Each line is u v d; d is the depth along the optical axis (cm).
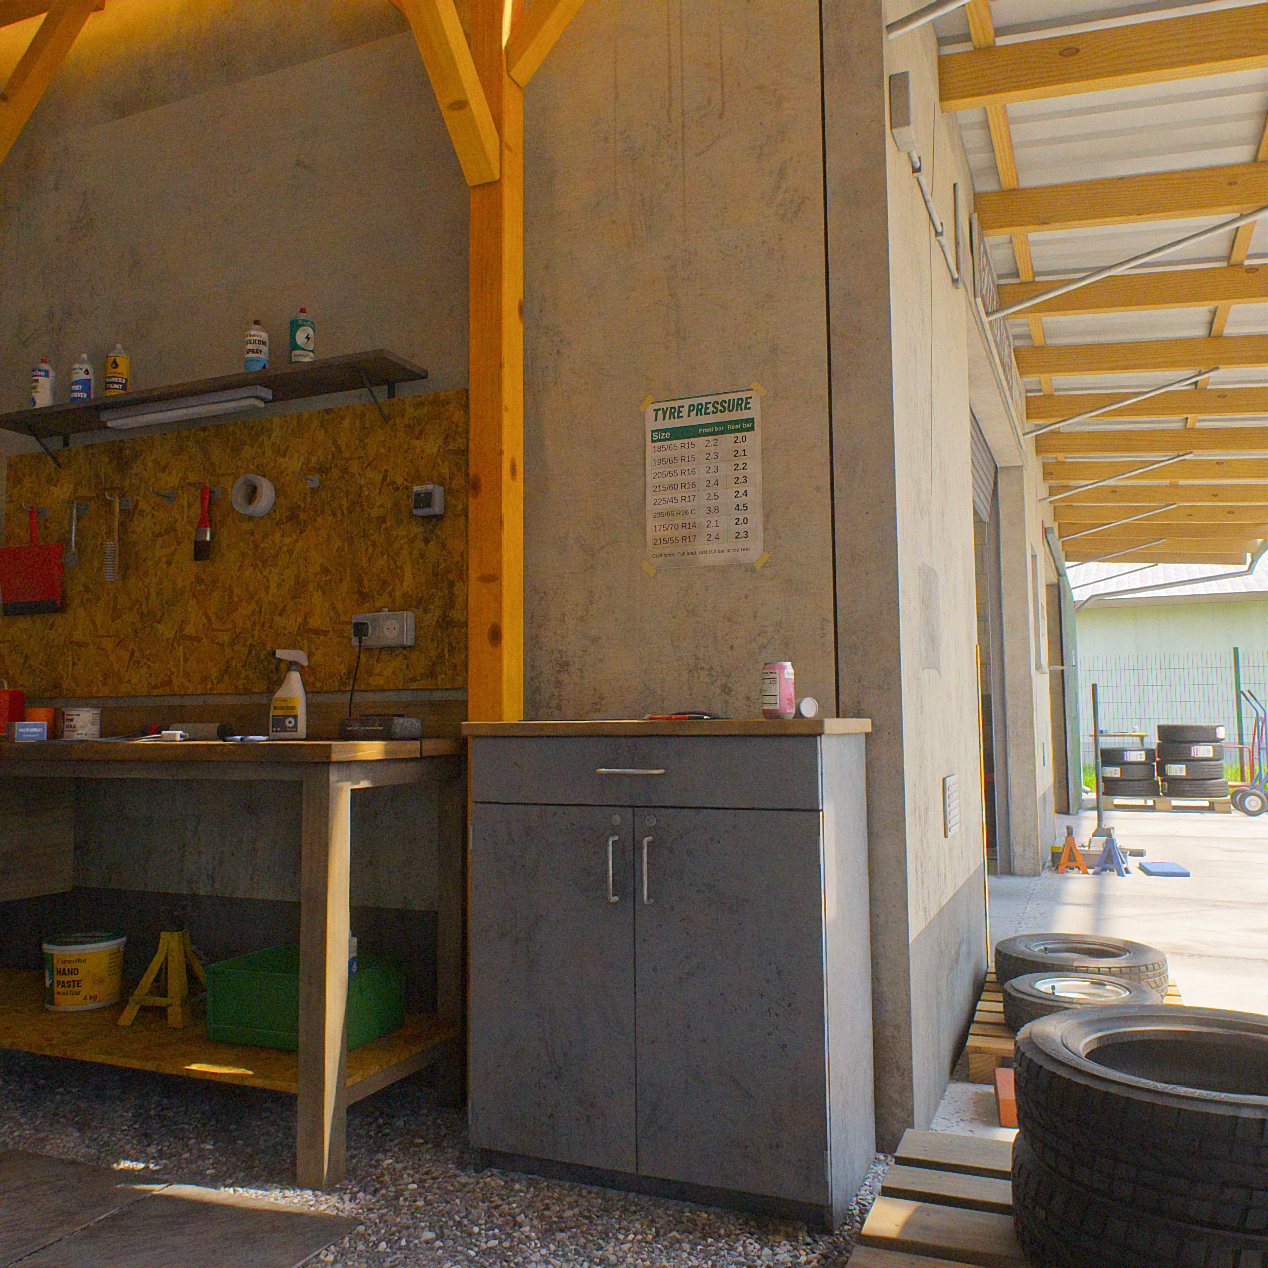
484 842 232.3
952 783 306.0
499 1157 231.5
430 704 289.3
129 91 355.2
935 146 339.9
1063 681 1155.4
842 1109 210.3
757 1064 205.7
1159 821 1003.8
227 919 314.4
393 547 298.3
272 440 317.9
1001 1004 325.8
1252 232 467.4
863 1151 225.5
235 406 307.3
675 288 273.2
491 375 269.1
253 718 312.5
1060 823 993.0
